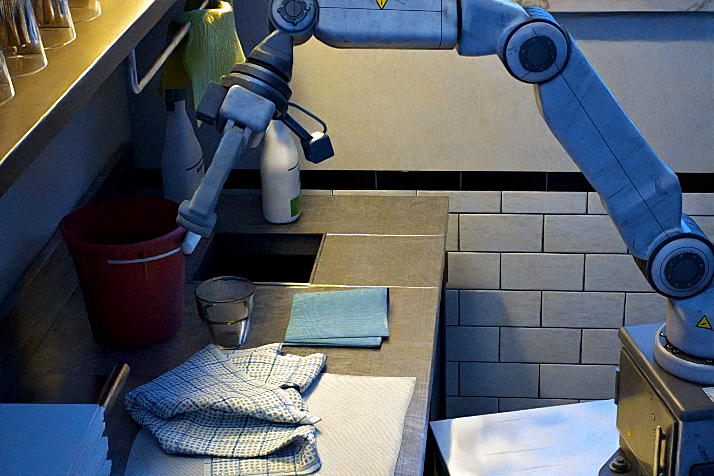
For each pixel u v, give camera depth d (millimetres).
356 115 2373
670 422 1455
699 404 1432
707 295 1450
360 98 2359
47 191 1985
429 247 2151
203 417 1678
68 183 2080
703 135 2323
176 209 1924
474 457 1732
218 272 2421
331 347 1860
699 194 2370
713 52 2260
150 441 1655
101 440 1571
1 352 1750
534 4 2221
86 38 1412
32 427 1518
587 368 2540
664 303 2466
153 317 1863
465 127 2361
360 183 2427
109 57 1375
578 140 1369
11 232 1840
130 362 1840
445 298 2399
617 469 1615
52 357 1860
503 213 2426
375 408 1708
